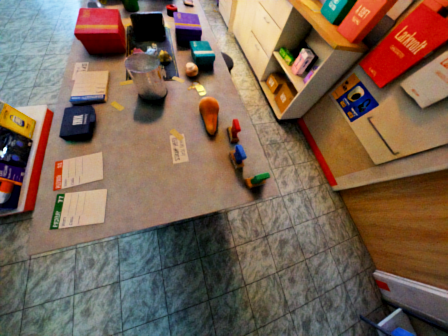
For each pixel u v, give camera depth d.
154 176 0.338
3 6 1.791
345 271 1.194
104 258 0.964
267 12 1.429
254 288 1.045
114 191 0.310
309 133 1.649
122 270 0.956
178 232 1.111
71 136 0.327
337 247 1.265
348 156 1.268
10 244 0.896
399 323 0.976
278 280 1.090
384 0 0.726
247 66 2.085
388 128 0.945
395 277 1.088
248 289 1.036
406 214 0.987
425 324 0.916
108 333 0.821
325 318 1.035
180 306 0.934
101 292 0.890
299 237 1.246
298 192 1.415
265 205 1.309
